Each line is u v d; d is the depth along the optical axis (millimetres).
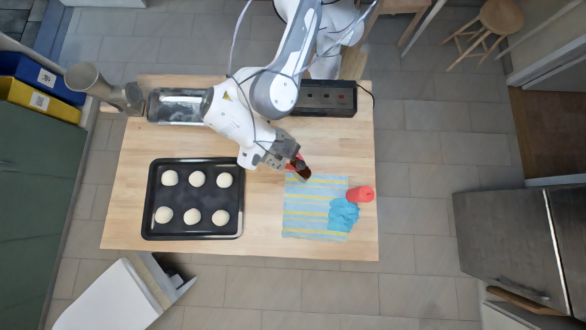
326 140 877
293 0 392
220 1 2143
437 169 1764
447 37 2029
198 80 941
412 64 1971
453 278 1590
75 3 2100
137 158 869
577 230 926
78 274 1621
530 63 1732
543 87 1847
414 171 1762
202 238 780
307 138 880
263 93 370
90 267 1631
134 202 832
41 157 1439
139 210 825
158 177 851
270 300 1571
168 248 795
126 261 1204
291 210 819
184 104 917
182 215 819
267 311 1556
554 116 1851
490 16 1541
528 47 1752
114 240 803
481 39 1631
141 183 847
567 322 1203
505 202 1246
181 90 889
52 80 1541
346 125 890
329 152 866
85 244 1667
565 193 972
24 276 1372
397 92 1914
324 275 1603
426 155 1789
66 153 1595
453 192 1723
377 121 1857
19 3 2164
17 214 1325
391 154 1794
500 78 1933
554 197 1013
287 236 799
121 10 2132
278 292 1582
